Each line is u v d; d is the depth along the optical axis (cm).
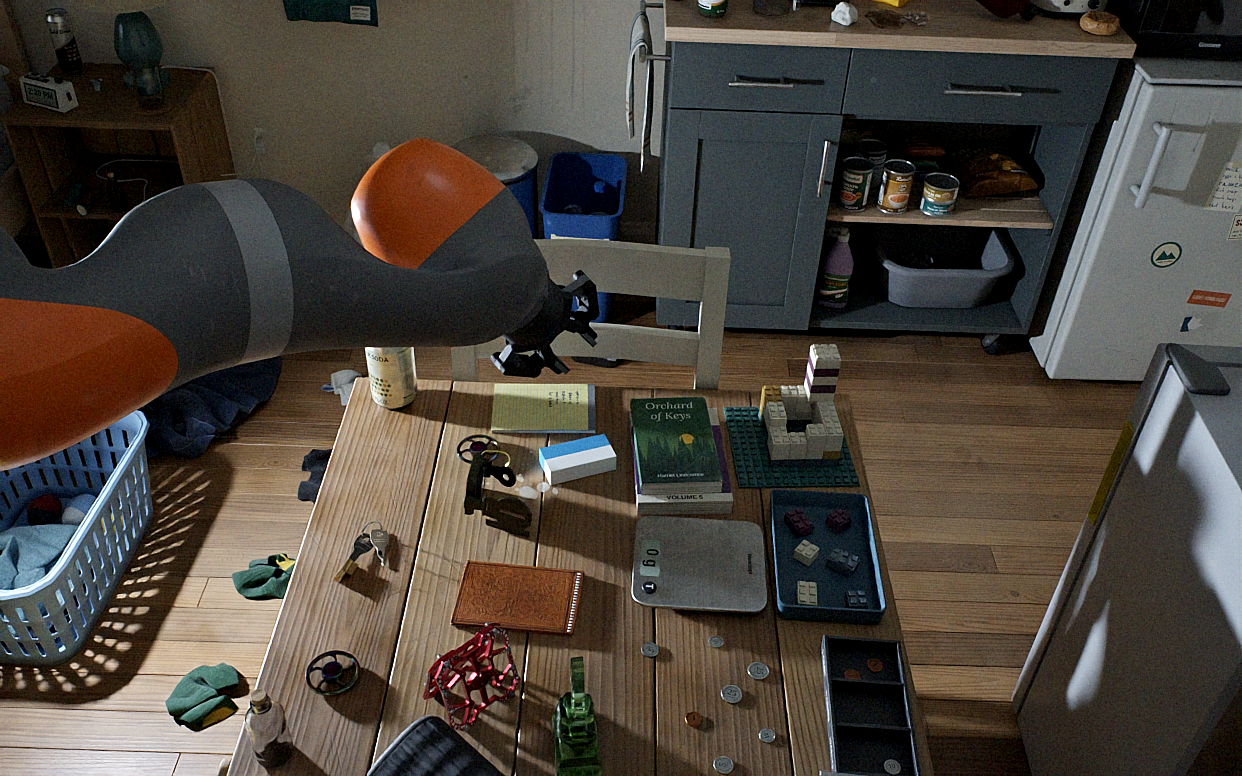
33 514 236.3
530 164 286.5
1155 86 237.2
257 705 110.0
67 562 200.8
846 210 269.9
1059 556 243.9
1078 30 241.4
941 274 282.0
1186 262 264.3
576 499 147.2
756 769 116.9
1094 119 248.7
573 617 130.9
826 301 290.7
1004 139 300.0
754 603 132.0
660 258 156.6
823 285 288.9
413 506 145.1
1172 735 149.2
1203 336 278.3
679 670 126.4
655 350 165.0
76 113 270.2
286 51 293.7
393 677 124.3
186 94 280.4
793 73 242.9
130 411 74.4
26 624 202.3
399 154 89.9
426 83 298.8
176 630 220.4
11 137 271.0
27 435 67.0
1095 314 273.7
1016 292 292.7
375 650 127.1
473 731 119.3
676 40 237.0
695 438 150.7
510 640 128.9
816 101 246.9
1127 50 237.0
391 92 300.6
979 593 234.9
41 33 291.6
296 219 80.3
